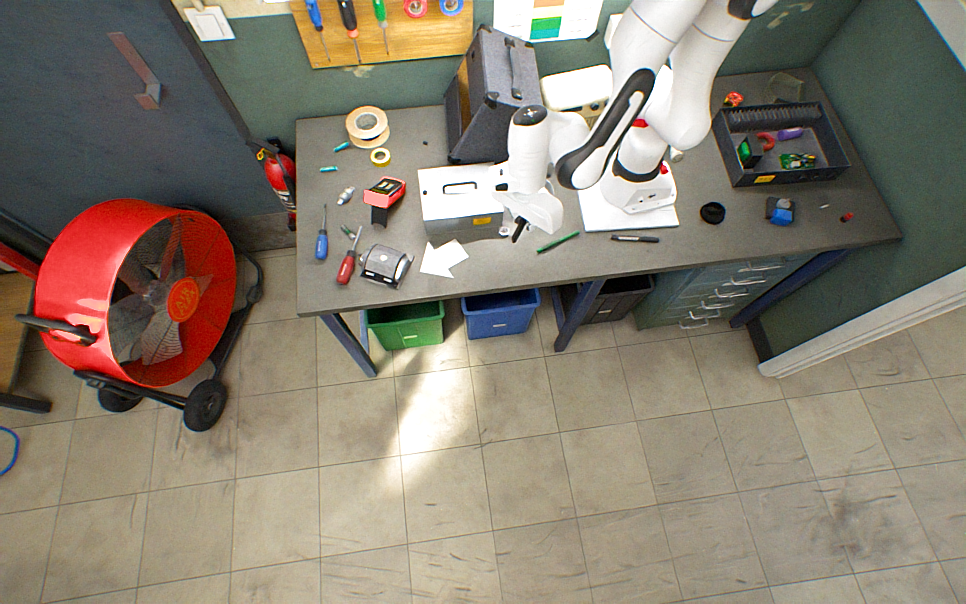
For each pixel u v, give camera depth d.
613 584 1.812
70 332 1.393
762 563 1.842
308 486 1.937
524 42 1.347
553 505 1.915
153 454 1.980
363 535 1.870
